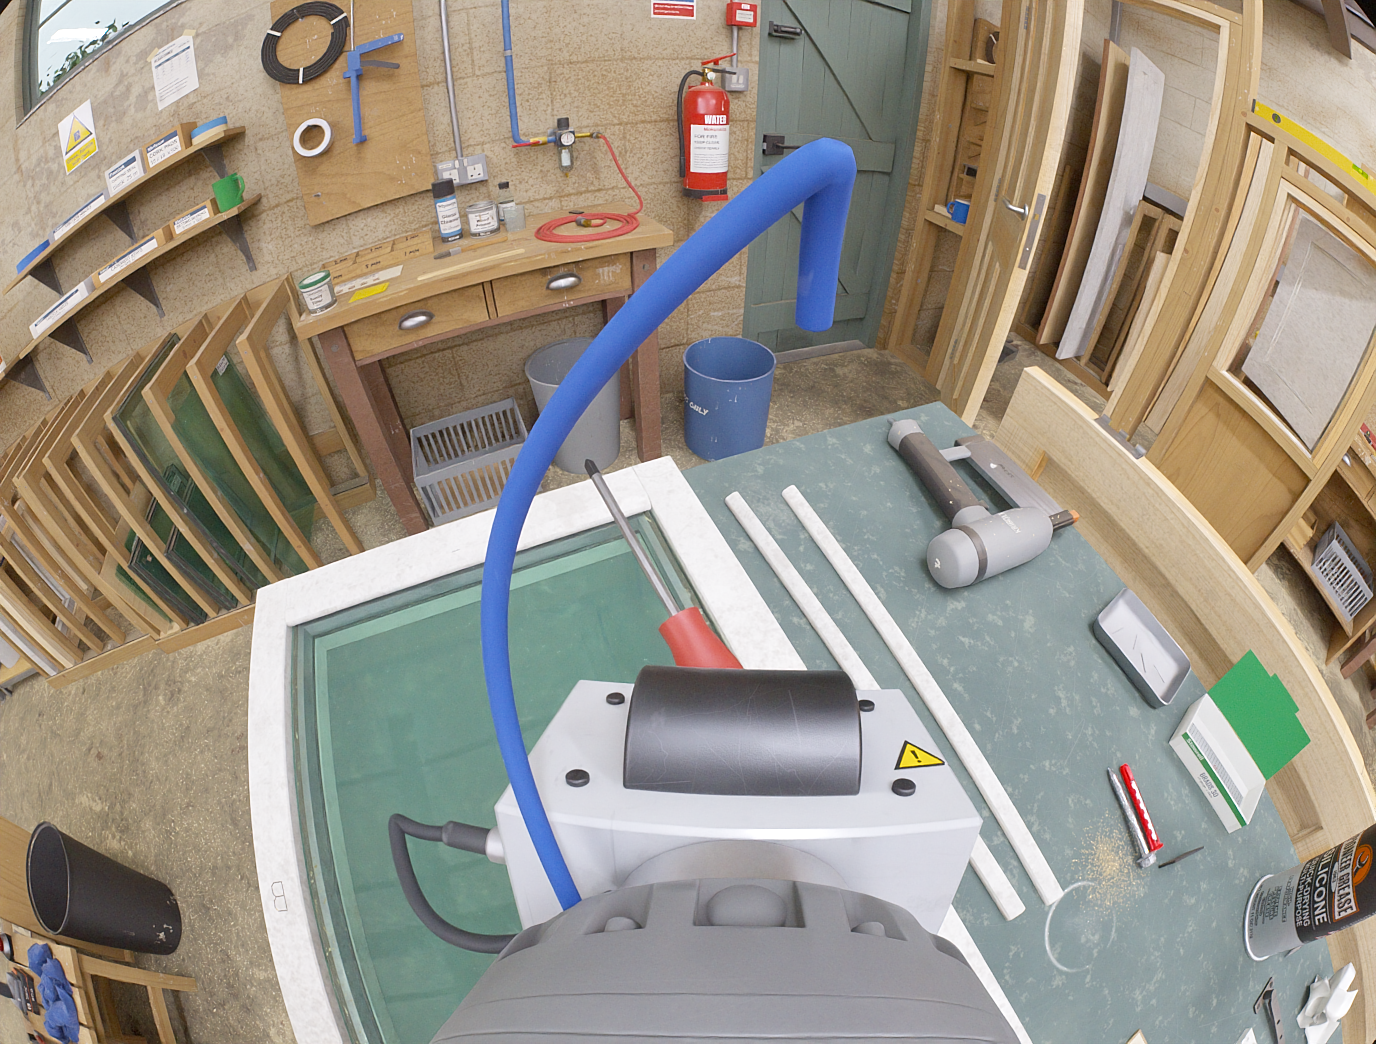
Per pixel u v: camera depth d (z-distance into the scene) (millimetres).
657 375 1618
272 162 926
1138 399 1337
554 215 1419
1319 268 568
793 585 484
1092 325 2426
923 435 599
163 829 873
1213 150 667
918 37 1327
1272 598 1419
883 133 1702
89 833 747
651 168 1474
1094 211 1983
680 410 2123
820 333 2438
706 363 1893
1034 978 239
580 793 113
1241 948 176
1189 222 886
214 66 596
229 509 1145
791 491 564
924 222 1966
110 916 451
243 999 619
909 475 601
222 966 663
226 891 818
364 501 1772
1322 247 519
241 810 987
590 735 141
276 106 811
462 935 95
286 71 724
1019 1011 223
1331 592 1130
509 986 51
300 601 404
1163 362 1192
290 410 1441
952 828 96
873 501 571
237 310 1083
